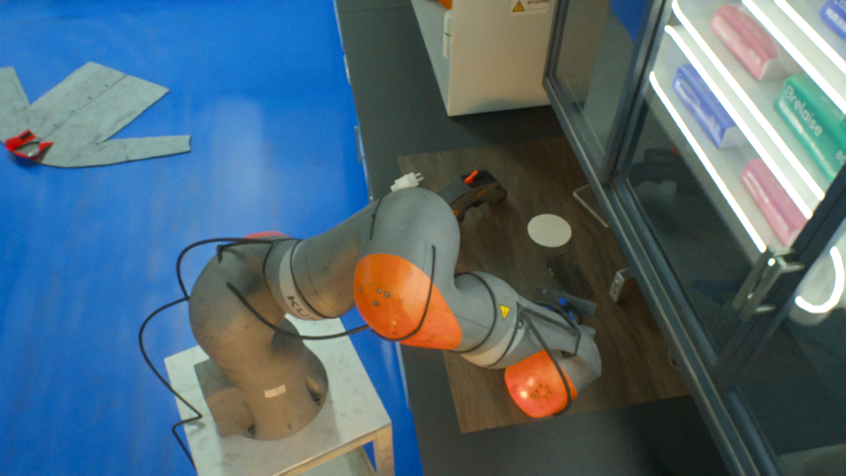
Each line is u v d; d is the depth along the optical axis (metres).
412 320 0.913
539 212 1.843
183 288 1.324
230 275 1.188
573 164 1.966
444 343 0.982
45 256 2.834
